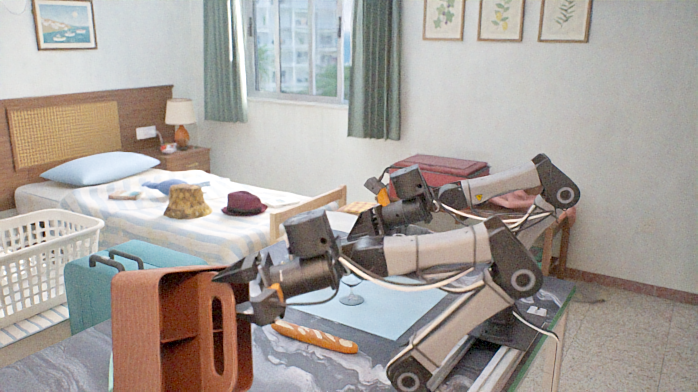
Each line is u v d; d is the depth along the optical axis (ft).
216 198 11.638
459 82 12.225
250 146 15.750
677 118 10.262
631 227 11.083
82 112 13.451
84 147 13.617
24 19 12.092
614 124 10.826
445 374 4.225
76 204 11.203
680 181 10.464
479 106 12.116
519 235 4.455
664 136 10.435
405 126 13.133
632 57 10.416
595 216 11.387
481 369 4.345
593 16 10.597
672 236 10.741
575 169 11.384
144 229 10.179
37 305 6.836
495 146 12.131
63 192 11.982
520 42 11.382
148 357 3.206
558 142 11.437
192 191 10.483
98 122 13.842
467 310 3.160
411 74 12.763
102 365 4.348
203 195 10.772
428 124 12.822
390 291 5.617
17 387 4.071
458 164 11.468
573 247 11.754
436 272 3.081
